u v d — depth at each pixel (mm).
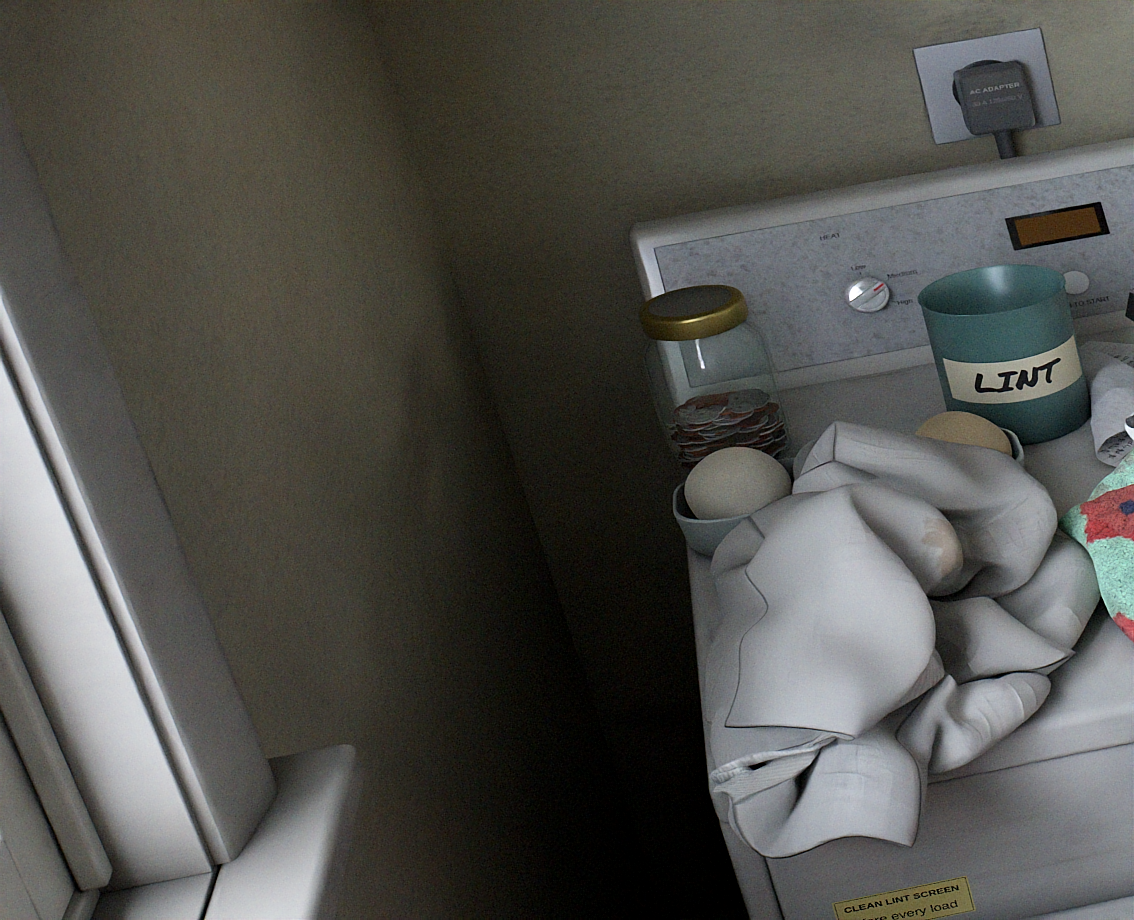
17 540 752
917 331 1651
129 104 974
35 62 856
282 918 767
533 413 1868
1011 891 1135
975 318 1430
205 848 803
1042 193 1680
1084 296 1665
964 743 1064
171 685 788
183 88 1080
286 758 882
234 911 776
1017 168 1687
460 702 1355
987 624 1127
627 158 1809
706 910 2051
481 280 1824
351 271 1383
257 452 1031
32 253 752
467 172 1793
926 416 1541
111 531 768
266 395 1078
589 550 1916
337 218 1385
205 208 1058
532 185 1804
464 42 1759
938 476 1235
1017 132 1853
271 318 1133
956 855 1123
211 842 805
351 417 1263
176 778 792
